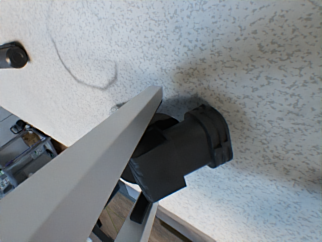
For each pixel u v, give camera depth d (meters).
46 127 0.266
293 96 0.065
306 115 0.066
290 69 0.062
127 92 0.117
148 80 0.101
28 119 0.308
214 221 0.127
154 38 0.087
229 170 0.098
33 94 0.231
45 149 3.851
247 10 0.061
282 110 0.069
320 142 0.067
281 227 0.096
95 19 0.104
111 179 0.055
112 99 0.131
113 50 0.107
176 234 1.734
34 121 0.291
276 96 0.068
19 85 0.248
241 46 0.067
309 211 0.082
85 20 0.109
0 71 0.270
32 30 0.154
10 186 3.486
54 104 0.204
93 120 0.165
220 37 0.070
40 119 0.265
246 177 0.093
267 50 0.063
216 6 0.066
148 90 0.085
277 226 0.097
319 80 0.059
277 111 0.070
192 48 0.078
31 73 0.201
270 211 0.095
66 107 0.188
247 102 0.075
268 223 0.099
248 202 0.101
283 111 0.069
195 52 0.078
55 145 3.961
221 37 0.070
